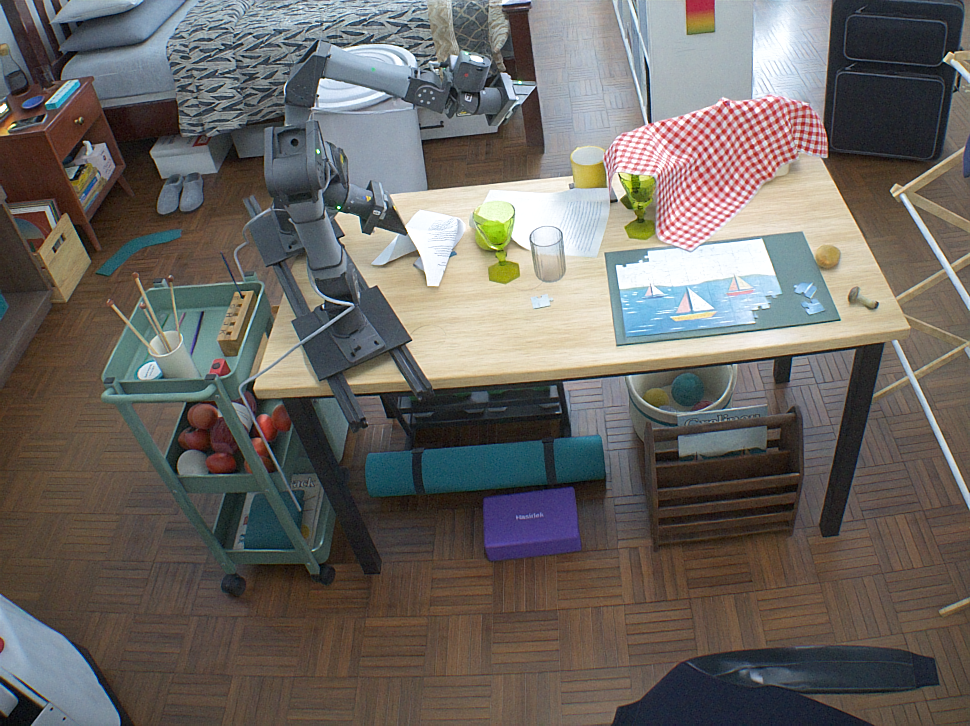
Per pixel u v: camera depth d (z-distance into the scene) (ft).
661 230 5.694
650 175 5.433
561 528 6.235
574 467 6.672
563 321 5.134
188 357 5.074
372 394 5.127
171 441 5.828
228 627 5.987
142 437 5.221
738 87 10.230
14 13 10.350
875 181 9.835
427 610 5.997
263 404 6.355
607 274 5.428
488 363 4.911
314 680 5.571
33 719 4.707
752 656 5.327
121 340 5.352
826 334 4.729
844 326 4.759
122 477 7.370
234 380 5.019
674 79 10.176
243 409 6.010
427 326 5.245
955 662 5.050
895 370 7.361
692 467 6.002
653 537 6.085
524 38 10.615
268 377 5.008
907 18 8.883
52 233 9.652
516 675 5.477
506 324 5.175
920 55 9.020
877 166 10.087
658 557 6.154
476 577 6.203
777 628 5.503
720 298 5.085
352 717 5.312
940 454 6.507
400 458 6.853
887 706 4.894
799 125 6.007
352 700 5.421
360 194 5.396
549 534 6.202
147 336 5.674
